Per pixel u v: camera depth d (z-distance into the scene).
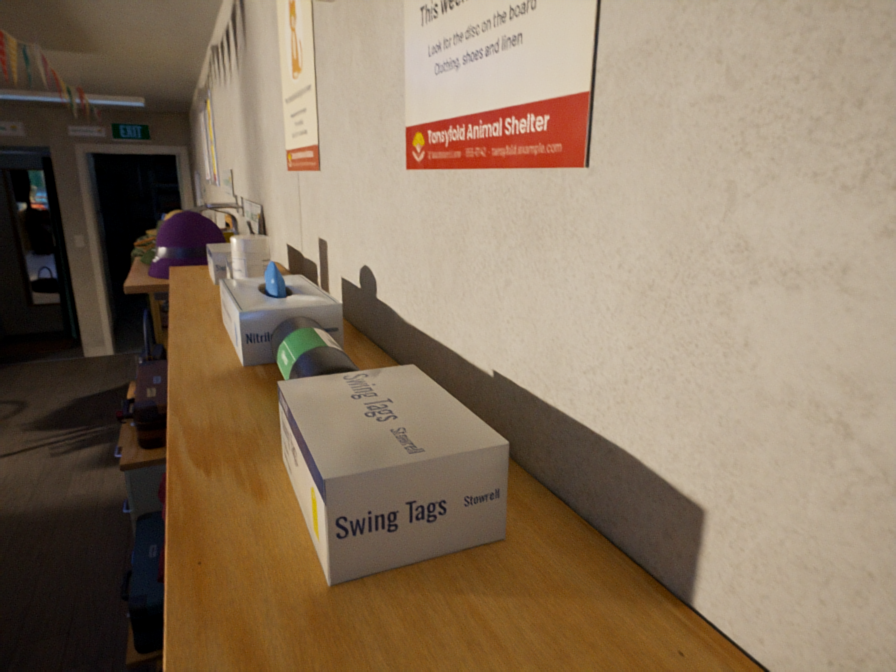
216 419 0.528
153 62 3.126
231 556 0.339
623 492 0.345
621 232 0.323
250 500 0.398
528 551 0.346
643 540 0.333
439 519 0.333
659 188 0.295
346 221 0.844
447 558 0.339
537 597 0.309
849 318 0.217
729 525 0.277
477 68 0.445
